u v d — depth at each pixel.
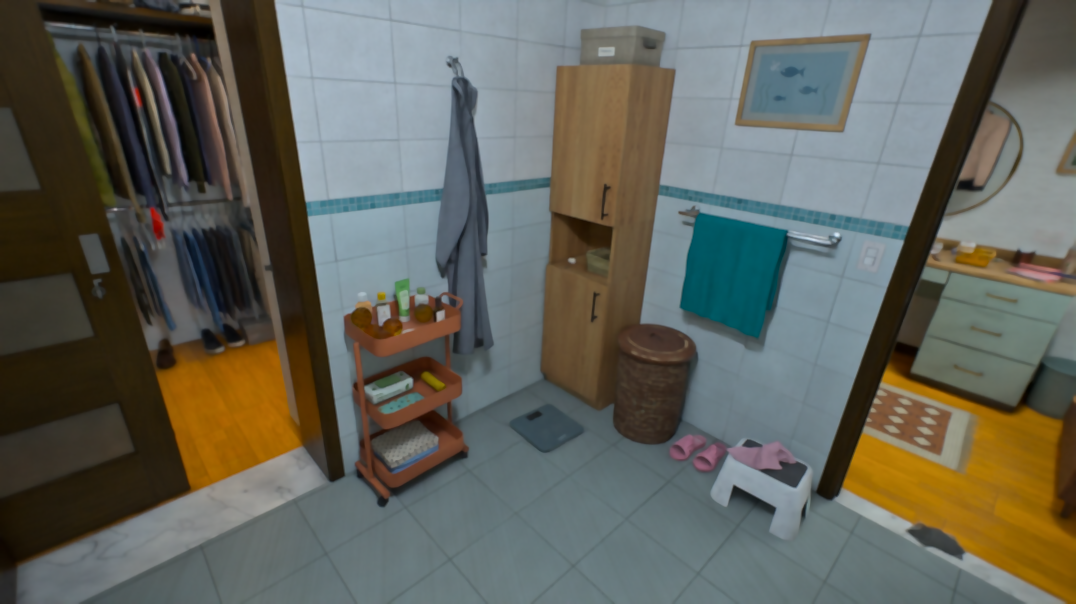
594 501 2.125
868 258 1.861
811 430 2.187
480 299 2.199
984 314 2.842
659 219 2.493
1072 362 2.930
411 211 2.027
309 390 2.043
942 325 2.994
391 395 2.068
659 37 2.170
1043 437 2.709
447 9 1.867
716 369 2.463
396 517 2.004
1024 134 2.879
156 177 2.547
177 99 2.521
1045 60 2.758
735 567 1.857
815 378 2.118
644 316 2.715
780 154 2.004
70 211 1.567
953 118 1.593
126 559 1.793
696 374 2.557
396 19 1.748
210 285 2.990
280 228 1.785
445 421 2.342
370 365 2.124
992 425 2.789
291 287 1.868
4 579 1.603
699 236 2.197
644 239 2.504
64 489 1.788
